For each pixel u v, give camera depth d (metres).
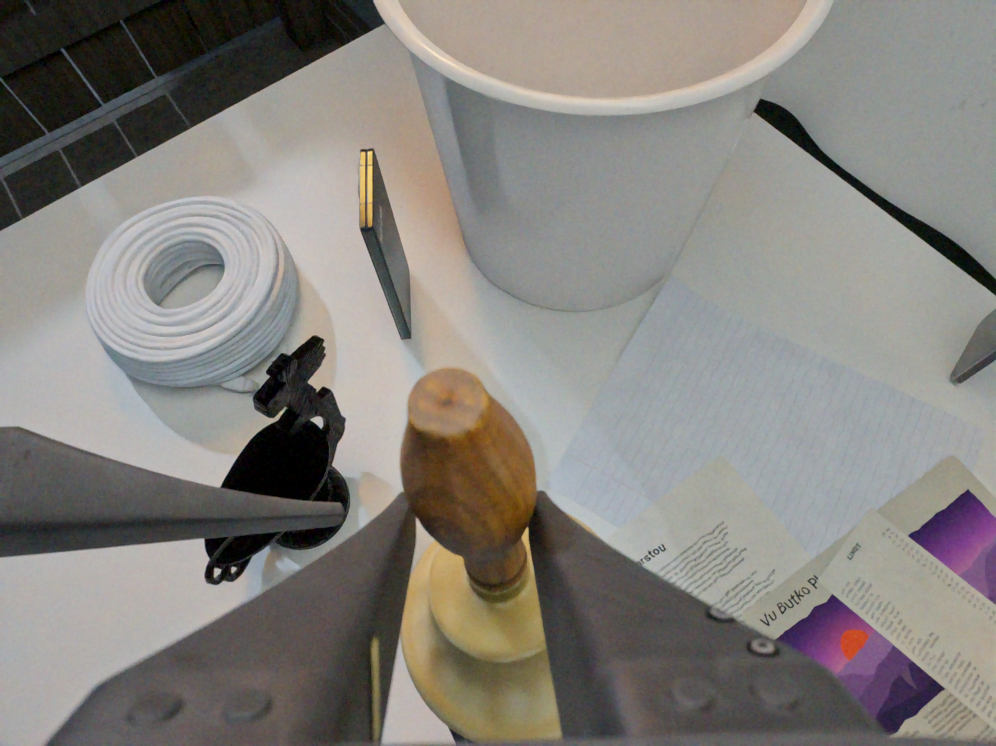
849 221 0.625
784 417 0.540
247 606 0.087
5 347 0.595
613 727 0.065
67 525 0.164
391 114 0.701
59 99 1.703
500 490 0.115
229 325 0.531
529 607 0.184
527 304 0.597
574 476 0.528
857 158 0.632
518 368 0.570
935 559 0.491
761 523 0.506
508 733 0.213
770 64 0.351
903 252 0.608
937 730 0.445
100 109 1.821
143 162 0.683
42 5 1.516
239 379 0.561
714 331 0.579
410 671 0.229
